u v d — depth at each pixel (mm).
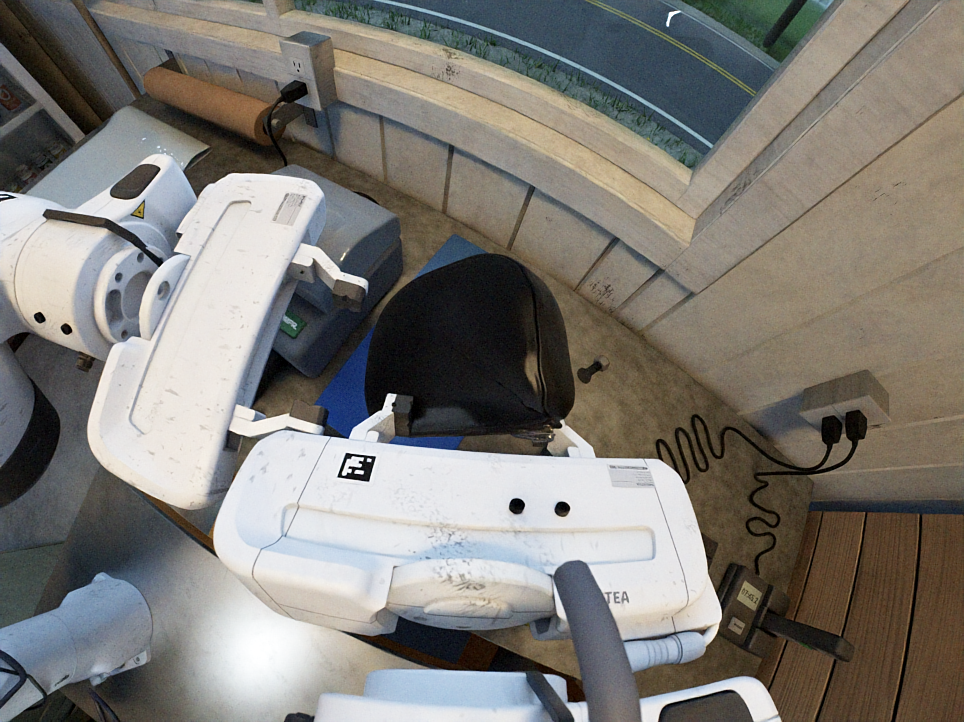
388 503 122
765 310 365
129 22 452
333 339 433
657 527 118
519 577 91
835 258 250
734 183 305
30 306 104
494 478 136
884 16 117
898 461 353
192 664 377
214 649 395
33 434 125
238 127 477
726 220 307
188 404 136
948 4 80
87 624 286
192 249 152
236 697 373
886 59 117
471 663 908
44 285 103
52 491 981
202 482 130
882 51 120
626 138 356
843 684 282
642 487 135
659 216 373
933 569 262
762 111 227
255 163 568
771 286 334
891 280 224
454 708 51
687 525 117
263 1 369
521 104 385
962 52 89
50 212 105
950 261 168
